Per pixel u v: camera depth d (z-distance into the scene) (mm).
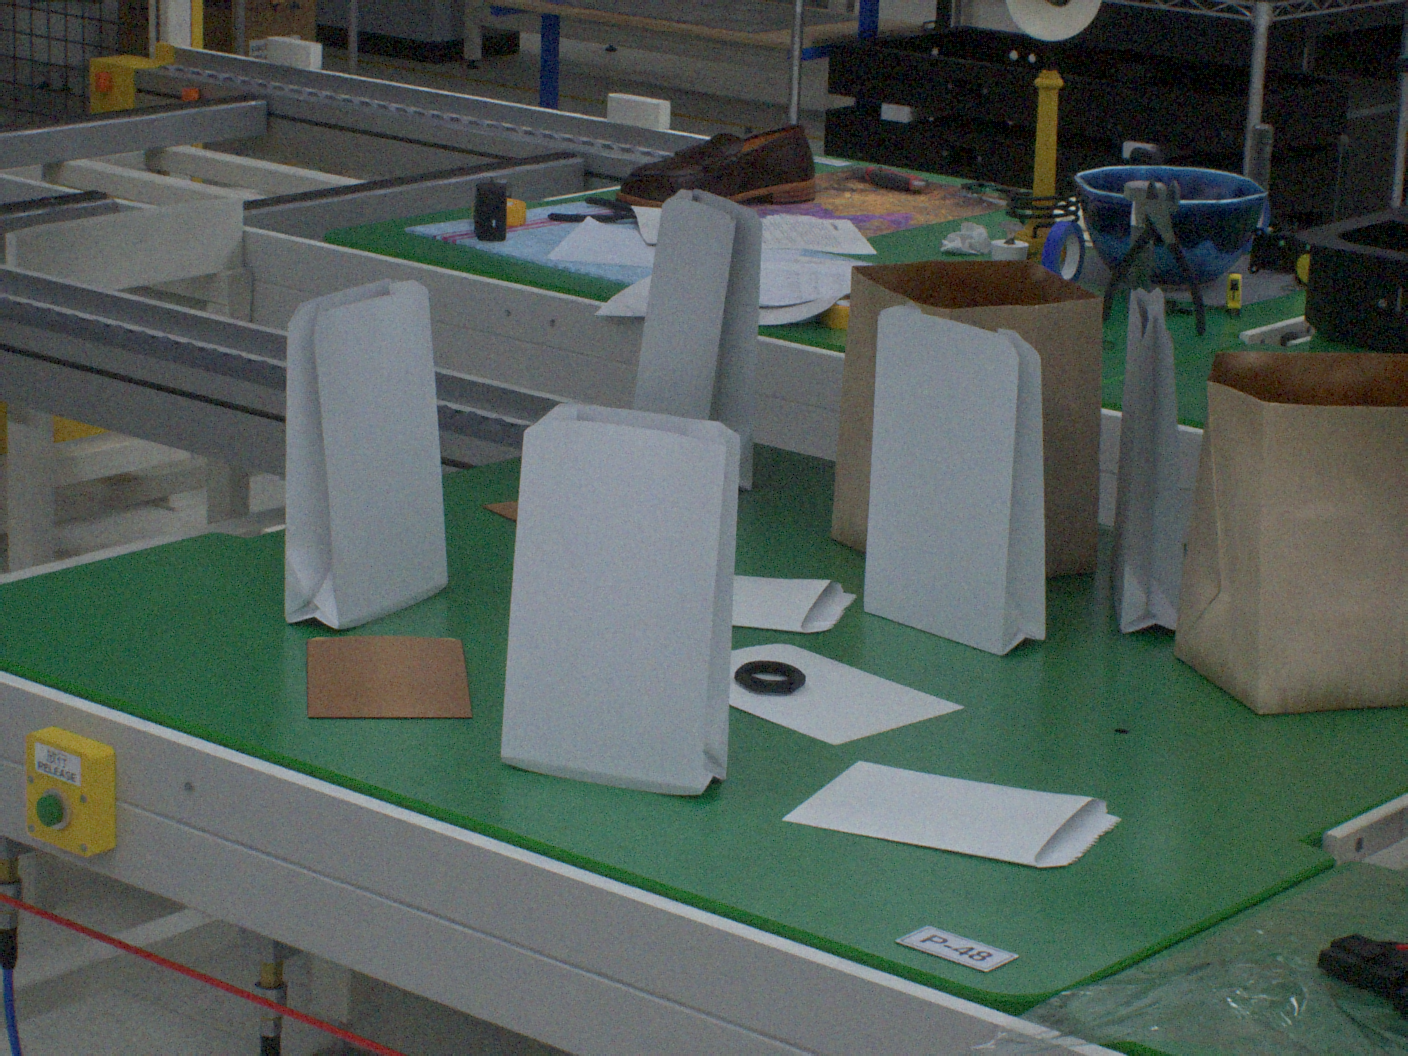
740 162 4652
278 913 2560
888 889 2345
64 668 2727
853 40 7353
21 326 4027
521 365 4185
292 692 2691
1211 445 2749
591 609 2507
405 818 2459
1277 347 3972
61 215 4514
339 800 2497
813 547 3127
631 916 2337
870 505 2921
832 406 3900
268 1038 2697
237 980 4208
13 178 4712
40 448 4236
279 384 3791
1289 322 4107
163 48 5928
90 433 6069
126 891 4465
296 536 2842
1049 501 3032
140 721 2633
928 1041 2196
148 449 6111
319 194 4874
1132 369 2921
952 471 2849
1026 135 7429
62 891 4457
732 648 2837
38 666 2729
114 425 3956
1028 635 2863
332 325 2822
